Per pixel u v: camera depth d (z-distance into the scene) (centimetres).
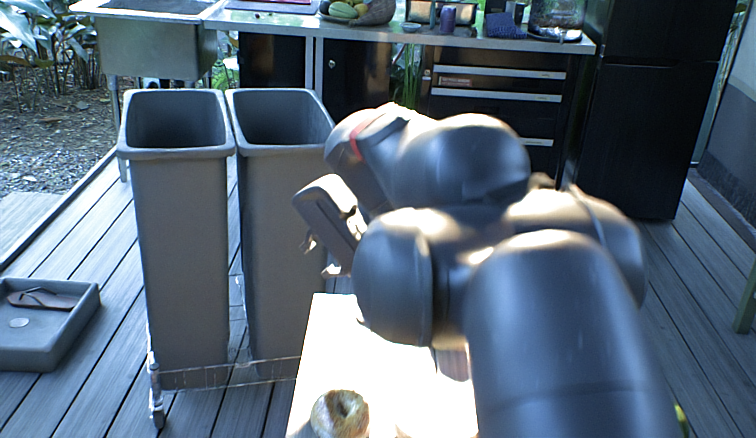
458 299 46.9
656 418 37.3
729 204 384.4
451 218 51.2
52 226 318.5
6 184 393.1
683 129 332.9
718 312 288.5
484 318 41.9
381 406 107.7
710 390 244.4
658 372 39.4
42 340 240.8
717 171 401.5
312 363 115.7
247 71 332.5
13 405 218.2
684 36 314.2
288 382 233.9
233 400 225.0
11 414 215.5
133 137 205.8
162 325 198.3
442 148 57.1
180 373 207.2
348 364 114.9
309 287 204.1
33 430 209.6
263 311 204.6
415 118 72.6
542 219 51.5
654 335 271.2
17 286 264.1
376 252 50.0
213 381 211.8
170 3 359.6
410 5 330.5
